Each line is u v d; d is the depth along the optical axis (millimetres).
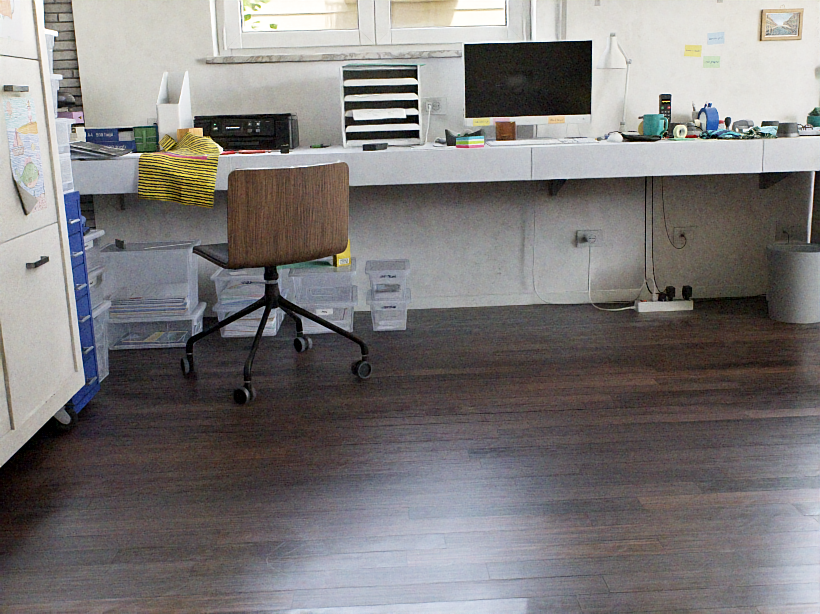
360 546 1976
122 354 3581
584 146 3407
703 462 2372
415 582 1822
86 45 3898
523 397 2928
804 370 3123
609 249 4202
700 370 3157
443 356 3422
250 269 4146
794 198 4189
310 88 3981
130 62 3922
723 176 4151
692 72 4042
